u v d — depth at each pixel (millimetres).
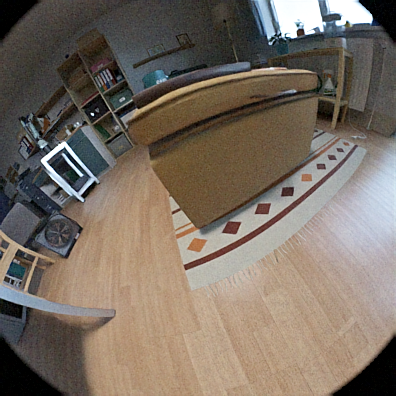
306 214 320
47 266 567
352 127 481
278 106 223
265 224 364
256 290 242
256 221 385
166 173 224
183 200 282
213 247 376
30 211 761
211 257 353
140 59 1219
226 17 635
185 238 436
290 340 113
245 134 235
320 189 349
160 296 302
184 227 473
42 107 811
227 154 250
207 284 296
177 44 1209
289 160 360
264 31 595
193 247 399
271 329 153
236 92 173
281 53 567
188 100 159
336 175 346
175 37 1115
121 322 242
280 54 581
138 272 386
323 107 750
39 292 350
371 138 337
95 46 718
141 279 362
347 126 518
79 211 1074
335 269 173
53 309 104
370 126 373
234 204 374
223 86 162
